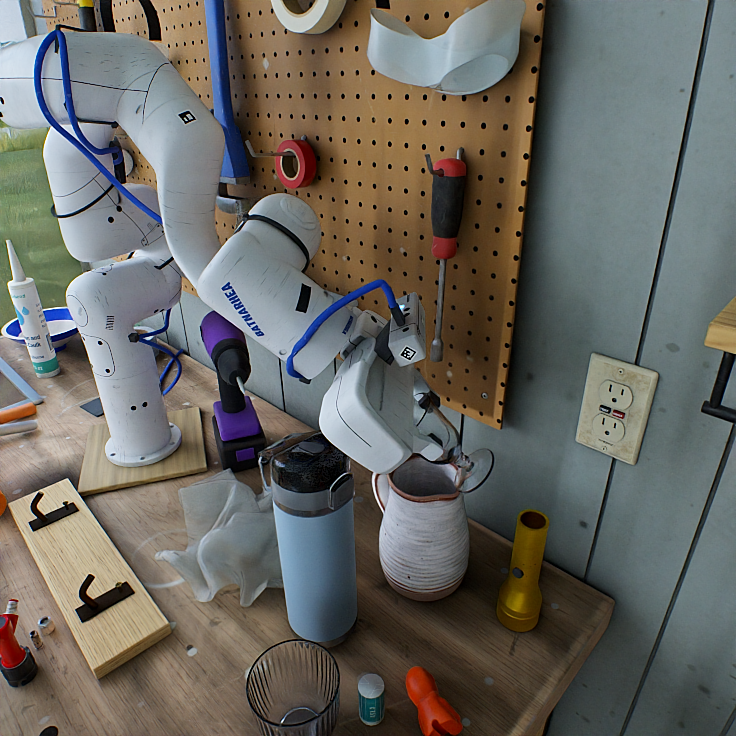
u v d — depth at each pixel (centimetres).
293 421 103.2
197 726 54.0
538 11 47.7
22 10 130.0
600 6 46.3
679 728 67.1
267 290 46.6
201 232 59.9
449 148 59.0
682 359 52.1
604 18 46.4
